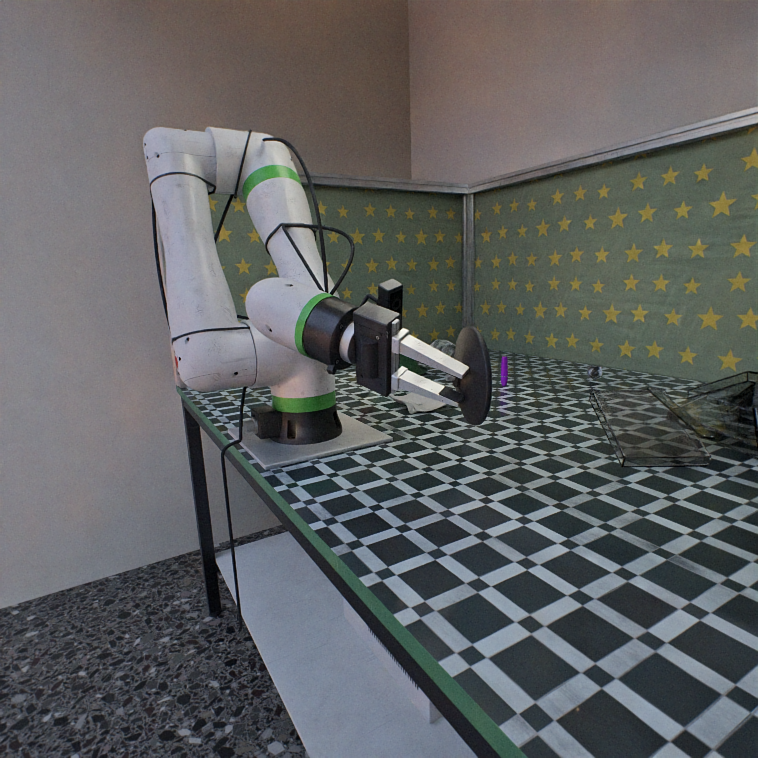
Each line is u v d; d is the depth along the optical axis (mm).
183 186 917
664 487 760
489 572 561
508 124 1988
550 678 412
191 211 919
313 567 1725
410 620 487
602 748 350
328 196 1844
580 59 1686
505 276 2051
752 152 1257
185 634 1753
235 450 1019
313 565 1737
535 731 365
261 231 973
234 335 908
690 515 672
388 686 1213
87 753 1319
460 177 2267
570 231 1752
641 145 1466
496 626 475
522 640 456
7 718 1435
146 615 1861
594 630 465
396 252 2033
